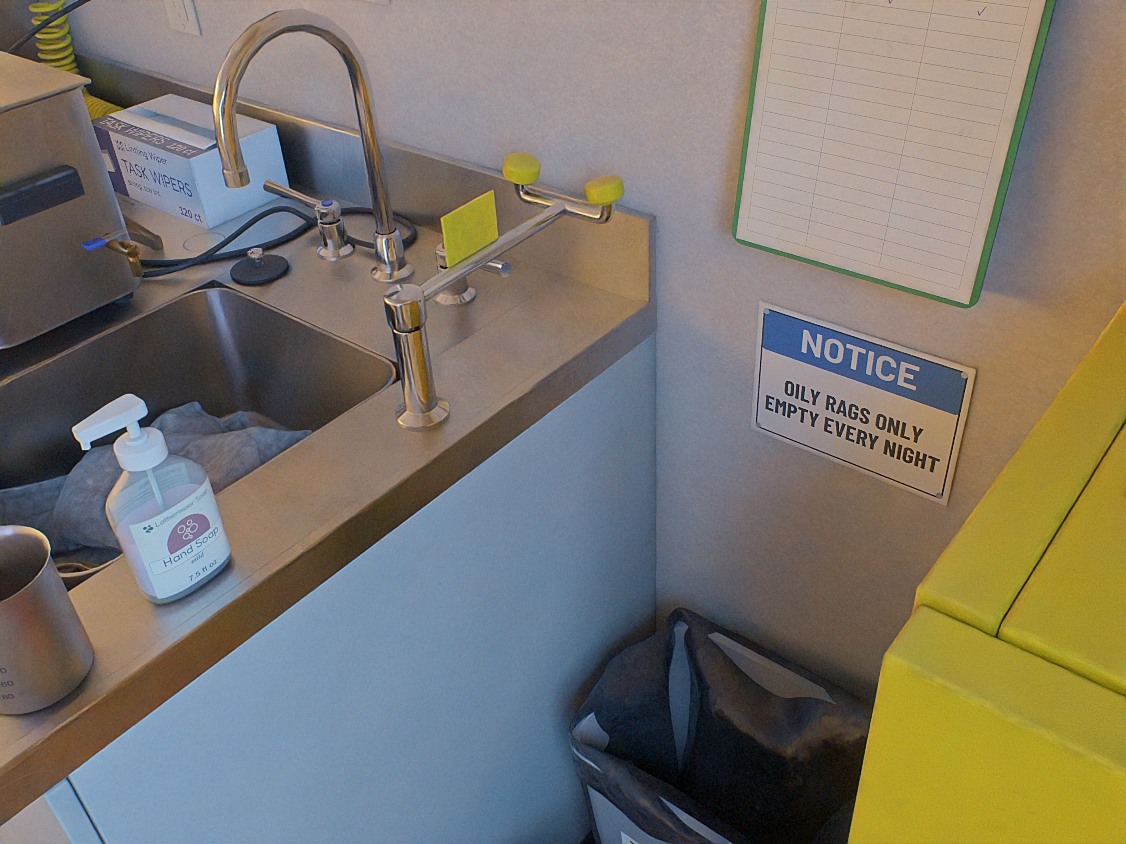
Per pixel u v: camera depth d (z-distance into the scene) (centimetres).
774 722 121.3
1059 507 50.9
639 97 101.4
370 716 97.8
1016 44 74.4
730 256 103.9
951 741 44.5
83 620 78.6
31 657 69.1
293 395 121.4
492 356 105.5
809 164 87.8
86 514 103.6
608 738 122.9
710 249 105.1
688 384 116.5
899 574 110.3
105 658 75.4
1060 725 41.3
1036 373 89.0
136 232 133.9
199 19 142.3
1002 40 74.9
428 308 114.1
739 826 126.2
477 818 121.5
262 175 137.0
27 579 74.2
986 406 93.7
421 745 106.5
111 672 74.3
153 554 76.4
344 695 93.5
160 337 118.6
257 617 81.4
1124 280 80.5
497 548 105.0
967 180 80.0
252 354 123.3
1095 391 58.4
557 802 137.6
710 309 109.0
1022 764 42.5
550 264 119.0
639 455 122.1
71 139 105.9
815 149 87.0
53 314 110.8
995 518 50.5
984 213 80.1
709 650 125.7
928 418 97.9
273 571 81.1
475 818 121.1
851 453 106.0
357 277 120.8
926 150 81.2
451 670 106.1
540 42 106.0
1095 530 49.5
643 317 112.0
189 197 132.4
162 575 77.7
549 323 110.2
